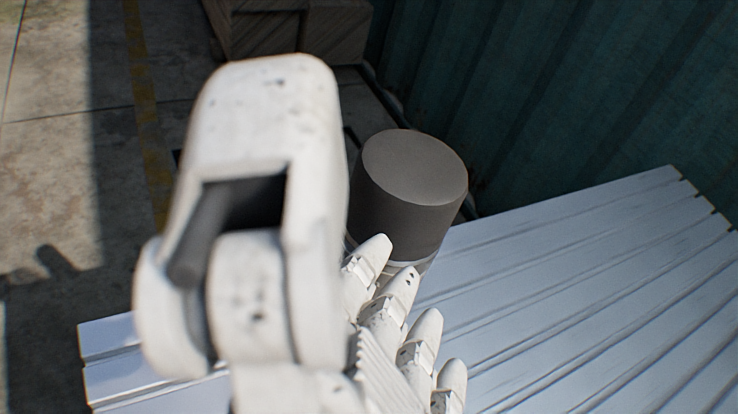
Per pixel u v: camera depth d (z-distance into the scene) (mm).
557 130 1201
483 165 1535
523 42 1253
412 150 236
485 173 1533
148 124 1521
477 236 486
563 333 423
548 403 368
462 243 474
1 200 1168
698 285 535
